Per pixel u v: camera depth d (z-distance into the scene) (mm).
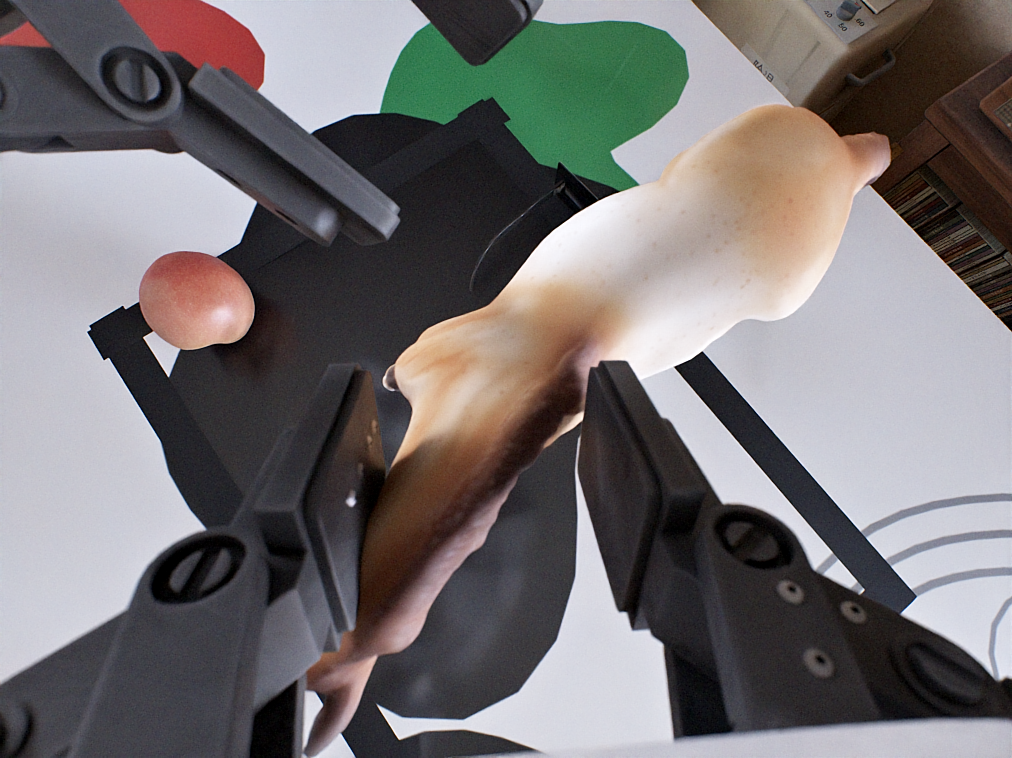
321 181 90
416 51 490
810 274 111
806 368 437
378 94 477
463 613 380
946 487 420
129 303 420
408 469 91
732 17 796
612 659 378
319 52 484
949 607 398
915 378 440
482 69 489
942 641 52
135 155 450
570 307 107
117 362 408
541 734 364
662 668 378
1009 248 571
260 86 472
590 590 388
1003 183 526
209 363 412
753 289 109
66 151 88
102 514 382
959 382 441
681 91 495
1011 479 424
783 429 424
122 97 77
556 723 366
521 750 361
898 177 630
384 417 409
